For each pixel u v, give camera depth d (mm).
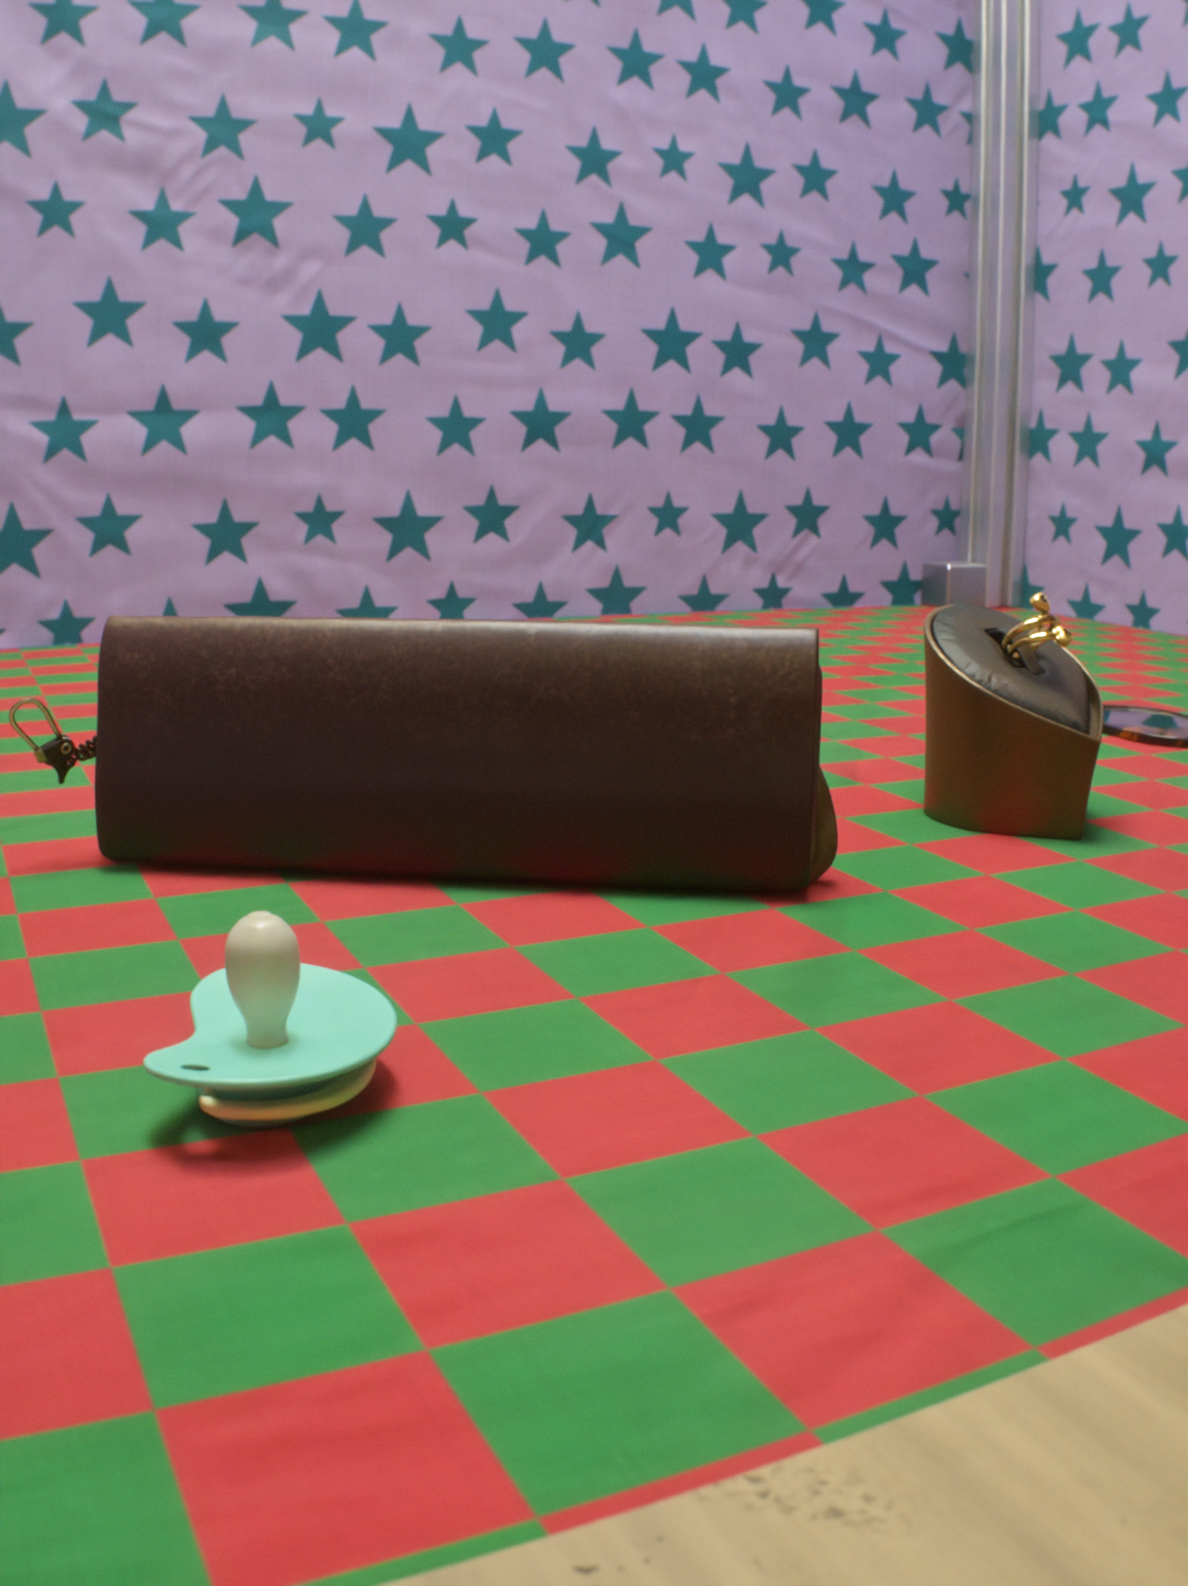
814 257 1066
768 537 1103
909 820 470
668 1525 141
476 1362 183
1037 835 449
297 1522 151
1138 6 972
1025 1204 225
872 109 1059
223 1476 158
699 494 1068
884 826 462
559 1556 136
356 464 948
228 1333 187
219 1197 224
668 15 969
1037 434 1139
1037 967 334
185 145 849
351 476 948
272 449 920
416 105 907
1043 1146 244
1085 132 1042
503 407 985
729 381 1058
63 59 802
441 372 959
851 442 1117
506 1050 285
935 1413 159
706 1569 135
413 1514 154
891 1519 142
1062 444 1115
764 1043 290
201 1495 155
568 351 996
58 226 827
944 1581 132
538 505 1013
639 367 1023
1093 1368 167
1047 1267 206
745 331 1054
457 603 1002
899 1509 143
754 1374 181
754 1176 235
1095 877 407
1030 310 1120
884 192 1081
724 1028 297
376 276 924
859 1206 225
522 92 937
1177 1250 209
